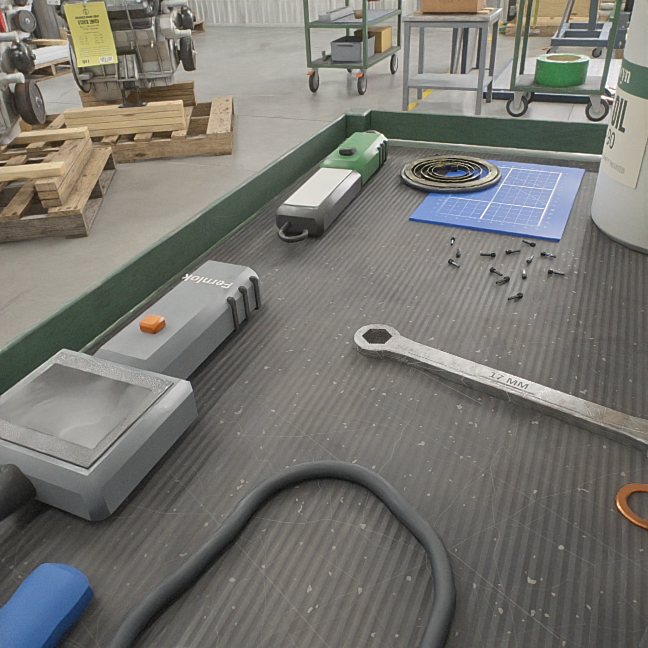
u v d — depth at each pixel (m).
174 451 0.321
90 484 0.269
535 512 0.277
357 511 0.283
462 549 0.263
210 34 7.891
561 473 0.296
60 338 0.386
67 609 0.234
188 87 4.021
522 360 0.372
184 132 3.556
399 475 0.300
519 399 0.336
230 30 8.115
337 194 0.555
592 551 0.259
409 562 0.259
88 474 0.270
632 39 0.441
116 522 0.284
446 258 0.489
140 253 0.444
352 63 4.624
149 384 0.320
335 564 0.260
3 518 0.275
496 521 0.274
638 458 0.301
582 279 0.450
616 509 0.276
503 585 0.248
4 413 0.306
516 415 0.331
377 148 0.649
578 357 0.372
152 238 2.653
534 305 0.423
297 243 0.525
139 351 0.341
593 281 0.447
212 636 0.236
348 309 0.431
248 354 0.391
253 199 0.577
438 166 0.648
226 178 3.252
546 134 0.686
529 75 4.069
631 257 0.475
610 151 0.481
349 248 0.512
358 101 4.520
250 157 3.532
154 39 3.400
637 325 0.397
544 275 0.458
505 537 0.267
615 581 0.247
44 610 0.231
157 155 3.548
